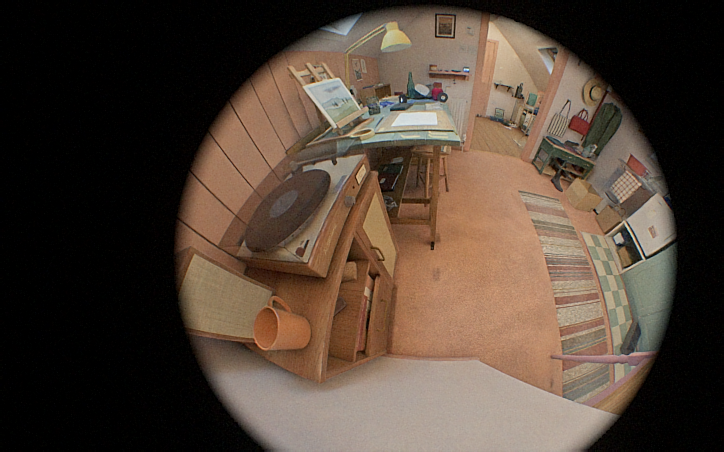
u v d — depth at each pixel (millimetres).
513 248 1149
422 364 644
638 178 640
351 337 425
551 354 753
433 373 496
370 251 552
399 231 1224
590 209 1383
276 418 88
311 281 317
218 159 169
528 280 1019
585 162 1327
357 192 431
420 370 533
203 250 177
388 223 777
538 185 1599
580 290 949
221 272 147
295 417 109
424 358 755
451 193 1441
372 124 568
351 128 567
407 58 868
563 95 881
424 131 482
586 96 726
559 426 99
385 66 935
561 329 823
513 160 1876
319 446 77
